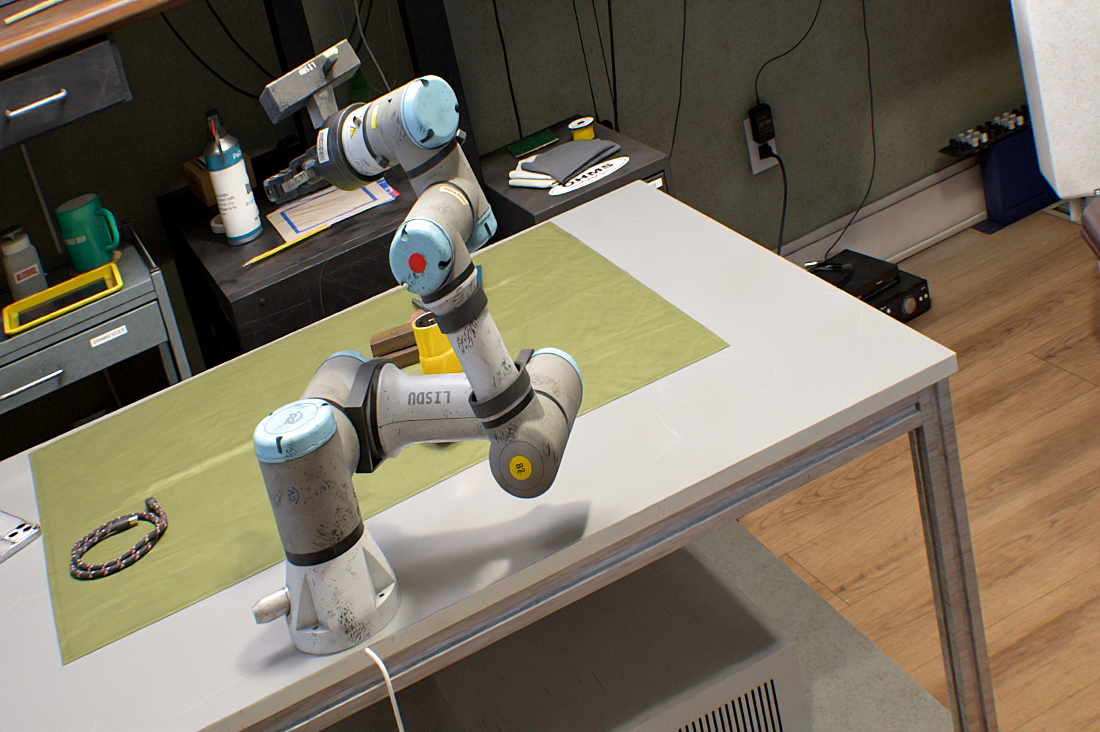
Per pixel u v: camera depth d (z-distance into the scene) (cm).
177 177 343.5
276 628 184.2
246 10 341.5
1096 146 300.4
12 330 266.6
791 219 401.0
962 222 417.2
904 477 325.5
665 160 303.3
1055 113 300.3
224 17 340.1
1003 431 329.7
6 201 331.8
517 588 180.3
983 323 371.6
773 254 234.6
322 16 347.6
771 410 194.9
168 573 203.1
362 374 183.7
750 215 396.5
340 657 175.2
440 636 179.4
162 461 233.2
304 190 187.6
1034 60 298.8
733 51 385.4
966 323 373.9
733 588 234.0
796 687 220.5
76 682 186.7
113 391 343.7
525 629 240.2
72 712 181.2
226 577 197.8
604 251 254.3
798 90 394.1
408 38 309.8
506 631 182.1
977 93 413.3
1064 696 257.4
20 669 193.0
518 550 183.7
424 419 181.8
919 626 283.2
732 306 223.3
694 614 231.2
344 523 175.3
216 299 305.2
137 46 334.9
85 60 259.6
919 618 285.1
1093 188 303.2
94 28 257.7
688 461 190.1
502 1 361.7
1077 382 337.8
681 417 199.9
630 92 377.8
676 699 215.6
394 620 178.5
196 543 207.9
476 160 316.9
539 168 307.4
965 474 320.1
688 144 386.2
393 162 176.6
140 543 209.1
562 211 297.8
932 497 199.2
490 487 198.5
